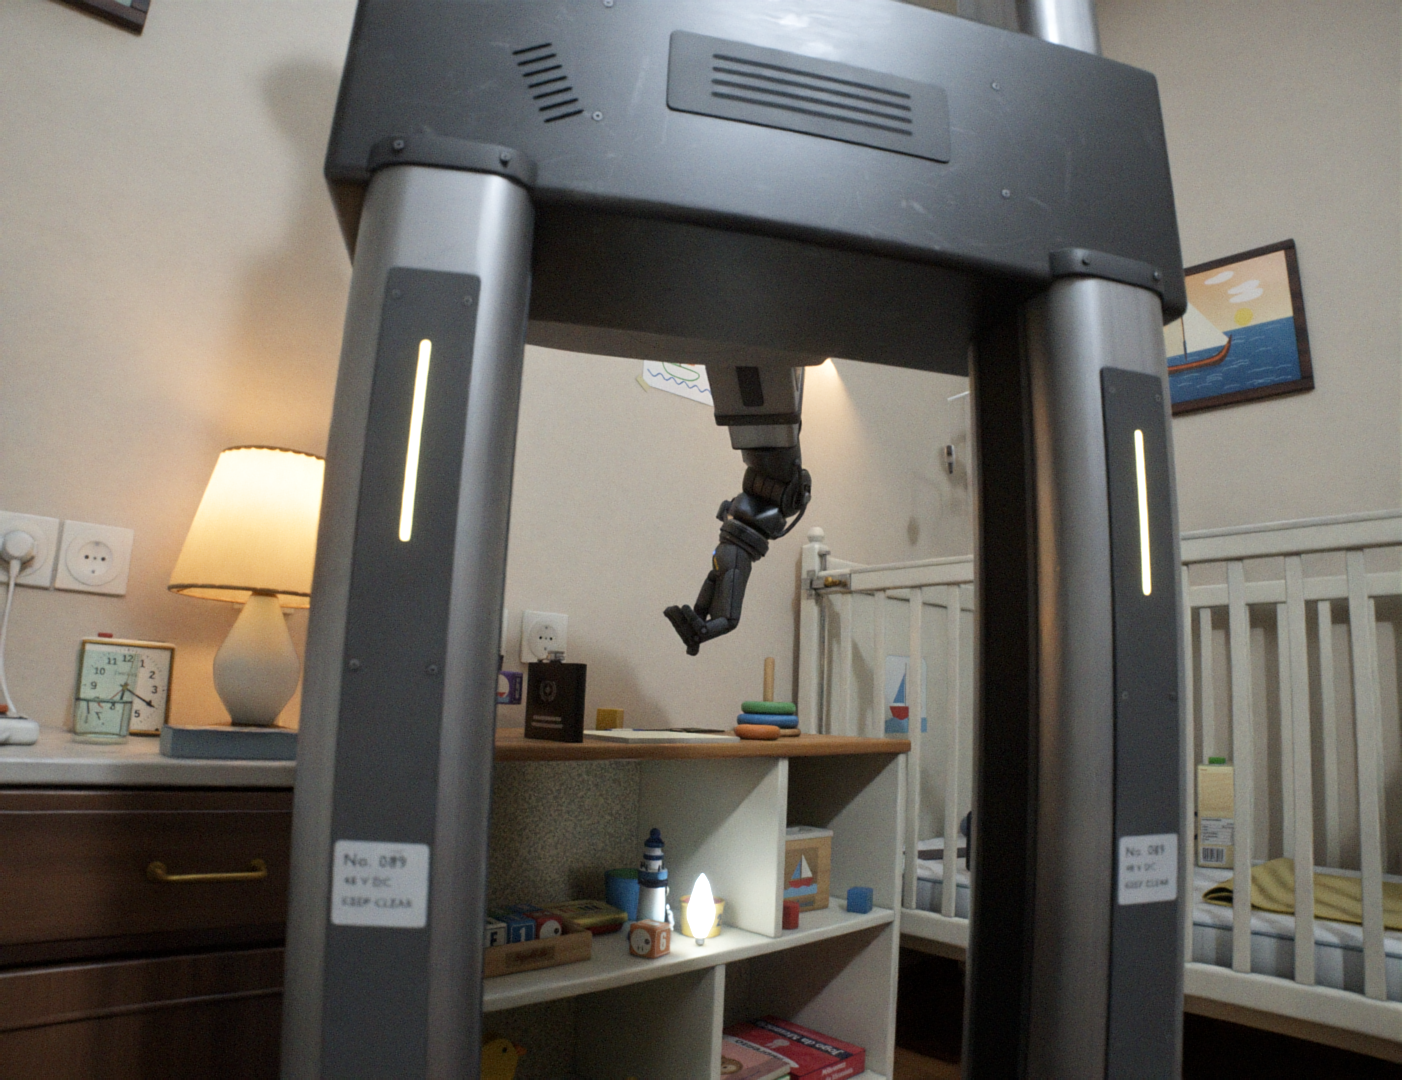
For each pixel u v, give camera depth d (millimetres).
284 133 1192
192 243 1098
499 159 384
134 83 1057
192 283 1095
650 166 412
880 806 1439
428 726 339
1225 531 1164
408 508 350
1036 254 453
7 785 845
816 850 1394
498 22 407
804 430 1880
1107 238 467
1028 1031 411
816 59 442
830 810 1516
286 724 1126
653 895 1169
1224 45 1880
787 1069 1257
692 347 753
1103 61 491
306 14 1225
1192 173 1916
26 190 967
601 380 1536
